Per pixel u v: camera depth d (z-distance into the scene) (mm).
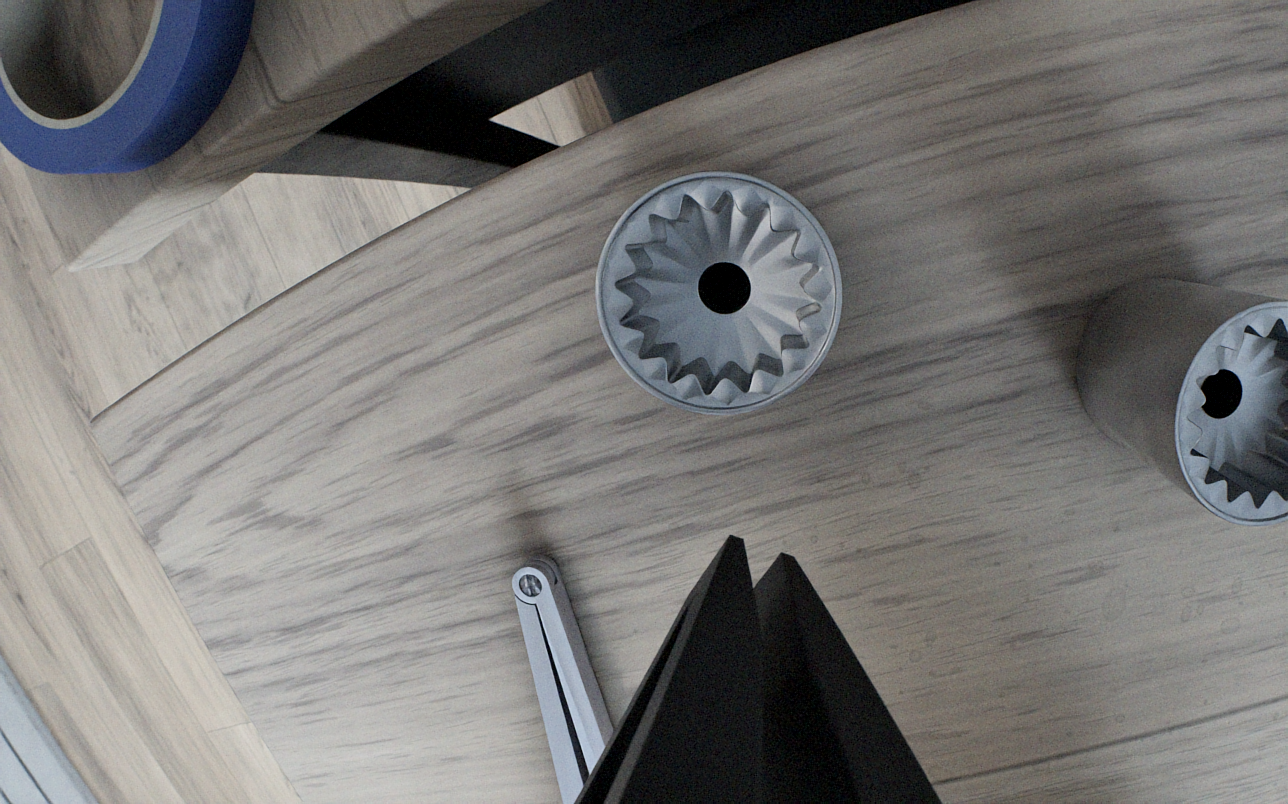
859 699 61
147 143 194
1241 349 99
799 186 131
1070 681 162
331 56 188
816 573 166
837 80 119
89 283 1182
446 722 212
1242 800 163
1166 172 110
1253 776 159
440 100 416
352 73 198
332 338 167
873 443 150
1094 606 153
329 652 211
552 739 192
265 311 168
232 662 223
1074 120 111
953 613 162
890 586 163
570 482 171
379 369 168
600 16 367
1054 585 153
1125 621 152
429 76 369
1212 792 164
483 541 183
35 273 1197
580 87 886
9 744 1723
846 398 148
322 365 171
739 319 121
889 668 172
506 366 162
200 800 1768
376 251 155
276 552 199
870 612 167
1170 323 98
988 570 156
